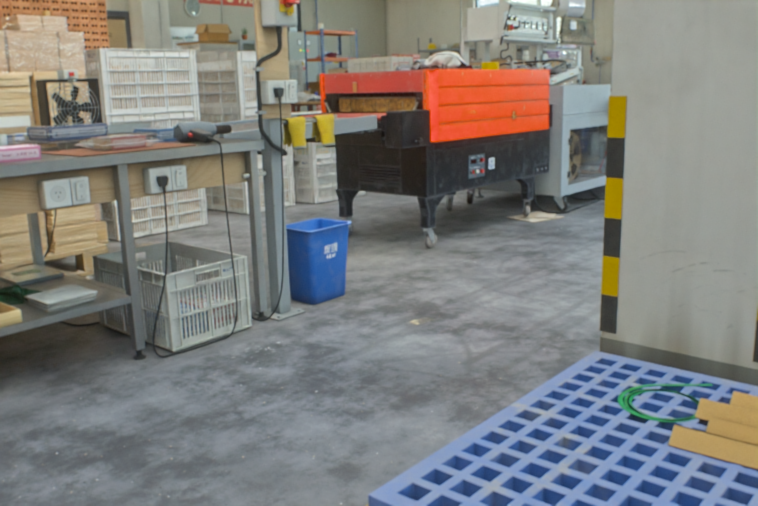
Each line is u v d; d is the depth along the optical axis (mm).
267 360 2547
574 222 4884
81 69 4343
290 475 1784
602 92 5482
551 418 1745
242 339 2766
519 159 4792
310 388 2301
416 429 2009
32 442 1976
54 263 4083
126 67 4517
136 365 2526
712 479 1446
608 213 2216
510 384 2292
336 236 3197
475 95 4170
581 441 1622
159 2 12012
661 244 2131
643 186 2134
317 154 5858
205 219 5110
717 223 2016
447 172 4210
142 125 3314
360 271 3737
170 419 2103
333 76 4324
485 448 1615
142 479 1777
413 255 4056
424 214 4146
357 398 2219
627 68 2100
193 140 2835
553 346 2610
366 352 2600
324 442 1948
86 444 1961
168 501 1679
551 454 1591
